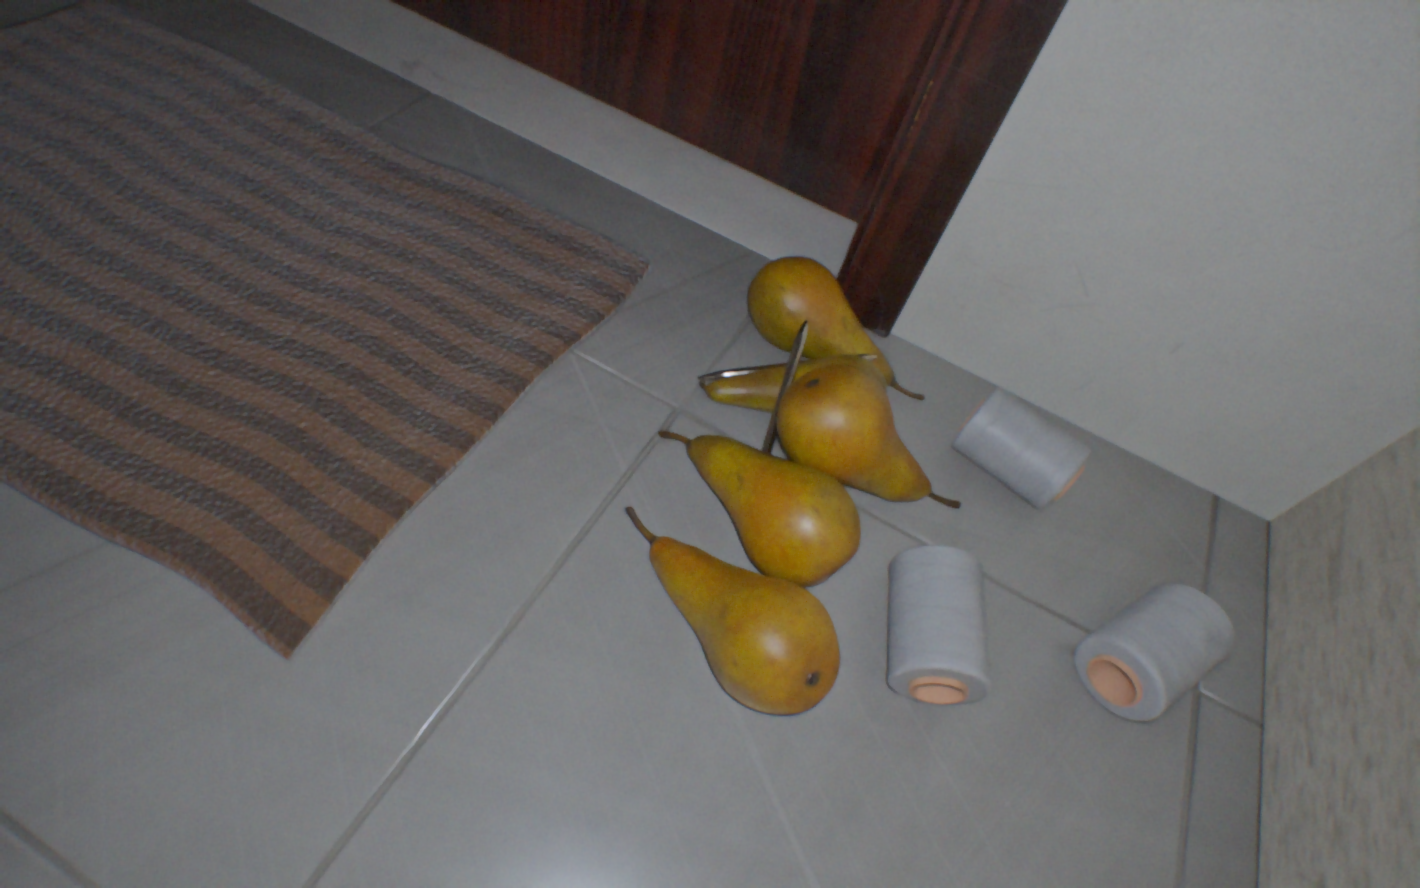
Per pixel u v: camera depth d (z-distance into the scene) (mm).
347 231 599
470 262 604
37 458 439
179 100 659
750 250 686
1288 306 487
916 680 426
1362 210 434
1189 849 433
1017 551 538
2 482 437
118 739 372
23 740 365
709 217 702
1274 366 517
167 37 703
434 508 477
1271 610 541
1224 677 506
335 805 372
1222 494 604
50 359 484
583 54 744
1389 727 401
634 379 570
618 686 431
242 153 632
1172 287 514
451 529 470
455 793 384
